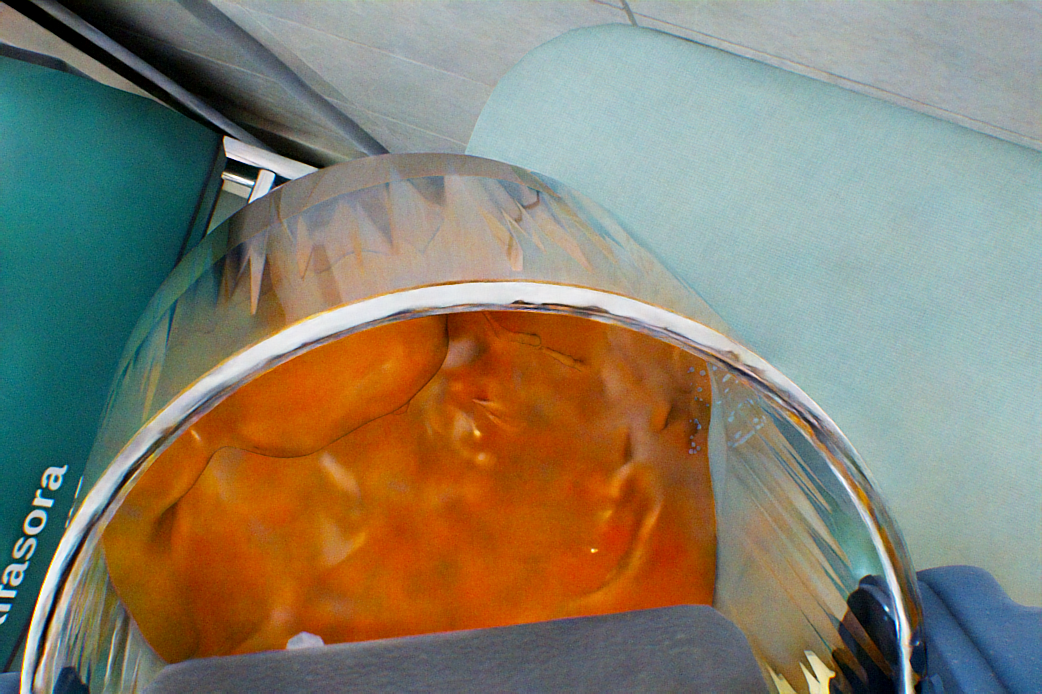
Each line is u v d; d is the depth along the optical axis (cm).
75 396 31.5
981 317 28.8
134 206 31.4
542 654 7.3
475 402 20.0
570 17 54.7
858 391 29.1
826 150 30.0
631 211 30.7
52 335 30.6
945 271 29.1
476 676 7.1
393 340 16.0
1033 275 28.7
